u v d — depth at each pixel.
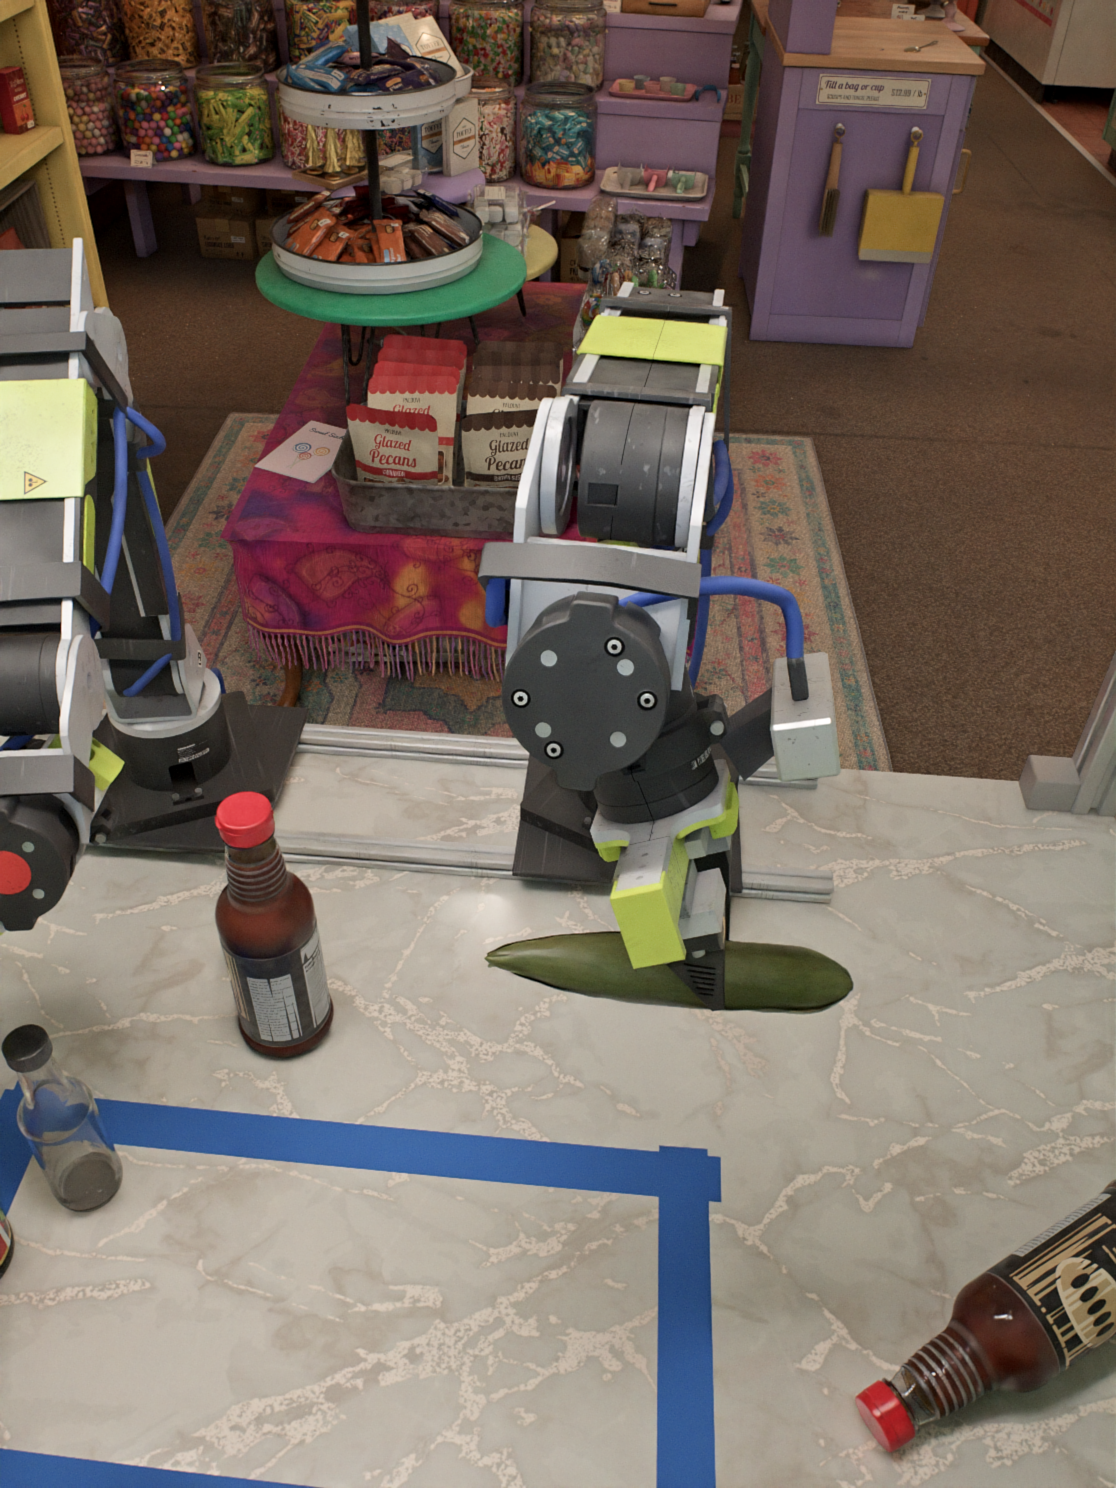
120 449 0.742
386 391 2.027
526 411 1.874
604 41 3.537
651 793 0.517
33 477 0.675
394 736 1.110
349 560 2.008
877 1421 0.660
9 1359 0.705
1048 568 2.743
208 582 2.623
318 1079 0.856
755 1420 0.689
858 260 3.508
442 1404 0.692
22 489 0.673
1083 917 0.983
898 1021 0.903
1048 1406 0.696
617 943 0.567
